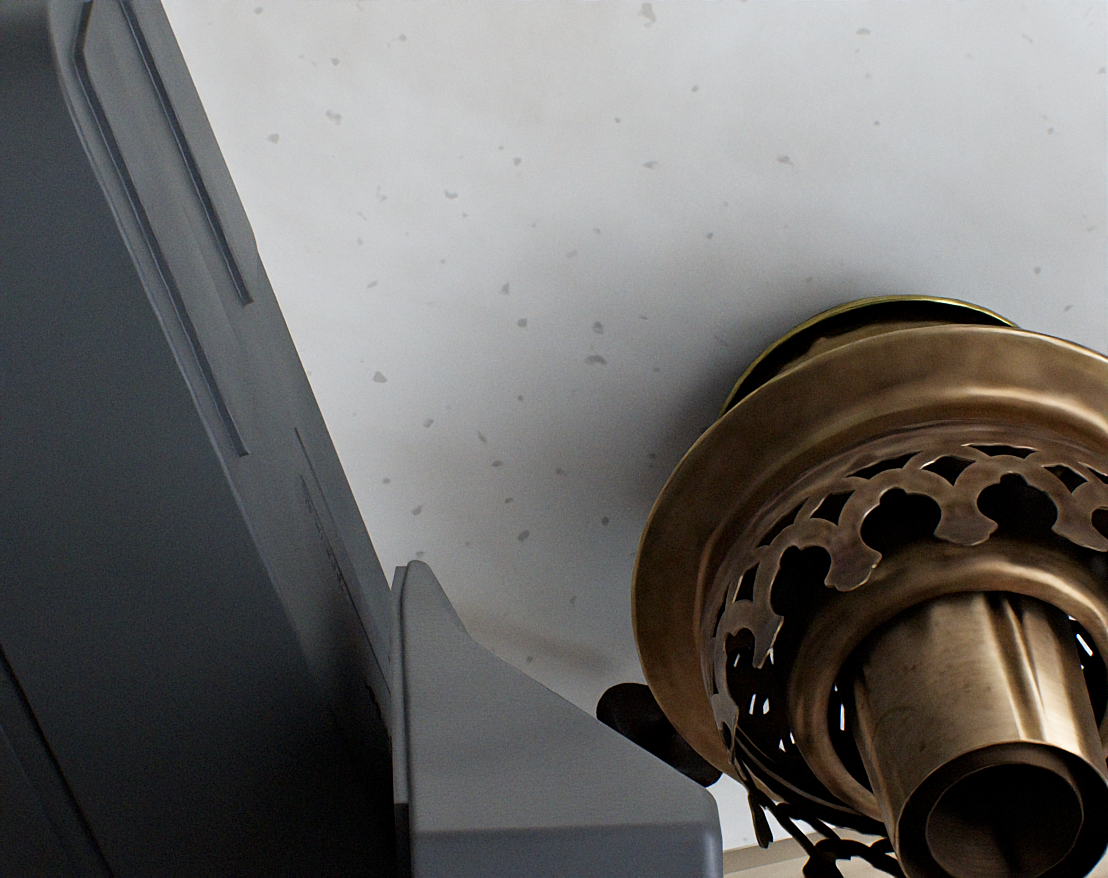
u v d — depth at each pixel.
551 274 0.371
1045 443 0.332
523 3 0.351
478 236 0.367
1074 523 0.322
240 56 0.352
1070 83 0.362
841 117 0.362
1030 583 0.327
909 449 0.330
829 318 0.366
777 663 0.343
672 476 0.343
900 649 0.328
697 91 0.359
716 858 0.204
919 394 0.337
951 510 0.321
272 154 0.359
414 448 0.383
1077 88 0.362
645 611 0.352
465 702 0.233
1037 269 0.375
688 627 0.353
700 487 0.343
